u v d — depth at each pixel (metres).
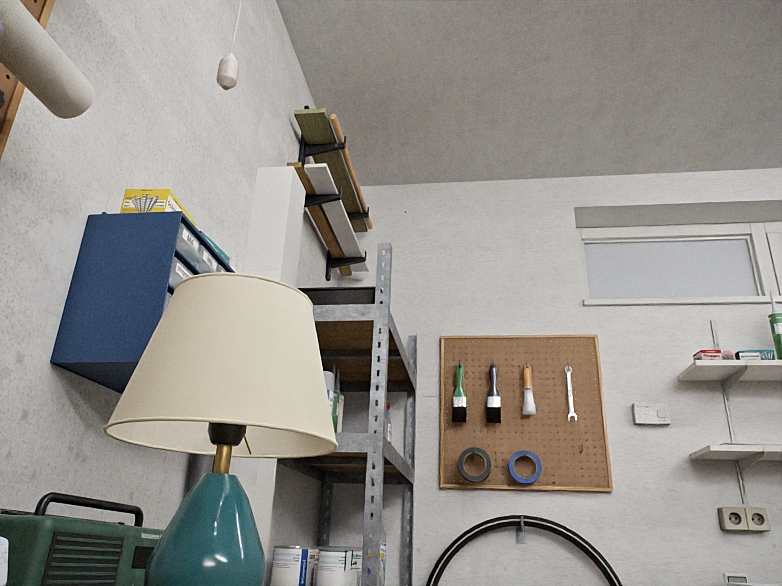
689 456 2.113
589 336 2.311
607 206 2.548
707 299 2.314
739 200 2.476
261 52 1.685
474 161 2.538
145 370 0.570
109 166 0.970
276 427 0.538
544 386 2.264
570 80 2.085
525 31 1.895
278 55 1.833
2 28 0.163
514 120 2.288
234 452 0.728
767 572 1.962
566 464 2.147
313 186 1.916
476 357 2.341
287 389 0.568
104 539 0.713
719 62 1.986
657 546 2.031
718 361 2.025
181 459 1.188
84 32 0.914
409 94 2.177
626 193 2.555
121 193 1.002
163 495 1.118
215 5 1.386
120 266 0.870
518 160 2.521
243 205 1.532
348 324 1.743
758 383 2.191
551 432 2.196
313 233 2.195
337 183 2.258
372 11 1.845
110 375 0.883
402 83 2.126
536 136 2.372
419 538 2.137
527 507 2.131
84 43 0.913
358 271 2.498
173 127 1.181
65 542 0.657
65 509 0.852
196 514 0.561
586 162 2.518
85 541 0.683
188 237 0.913
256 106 1.638
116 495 0.973
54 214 0.841
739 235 2.626
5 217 0.753
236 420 0.523
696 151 2.424
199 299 0.599
